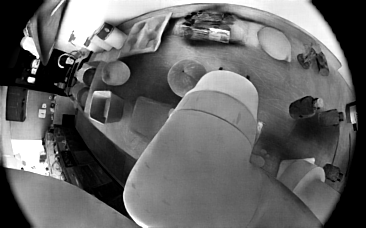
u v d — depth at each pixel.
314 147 0.117
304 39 0.096
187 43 0.269
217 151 0.052
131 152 0.328
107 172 1.869
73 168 1.338
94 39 0.339
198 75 0.186
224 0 0.165
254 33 0.189
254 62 0.197
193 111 0.067
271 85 0.182
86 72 0.359
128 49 0.363
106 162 1.896
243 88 0.087
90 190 1.196
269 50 0.151
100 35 0.289
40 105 1.628
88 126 2.317
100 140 2.001
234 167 0.051
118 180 1.732
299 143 0.144
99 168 1.784
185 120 0.065
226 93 0.068
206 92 0.073
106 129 0.393
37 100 1.463
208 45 0.244
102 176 1.620
